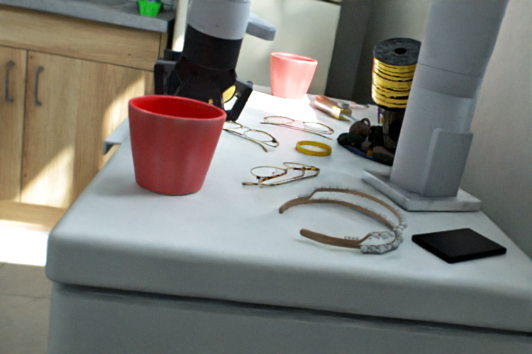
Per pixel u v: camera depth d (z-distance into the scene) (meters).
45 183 2.181
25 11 1.988
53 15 2.003
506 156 1.172
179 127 0.636
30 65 2.044
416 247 0.668
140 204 0.633
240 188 0.741
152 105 0.708
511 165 1.146
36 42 2.023
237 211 0.667
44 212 2.281
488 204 1.219
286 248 0.598
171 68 0.805
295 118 1.203
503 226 1.141
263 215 0.670
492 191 1.210
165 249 0.555
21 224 2.284
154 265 0.555
